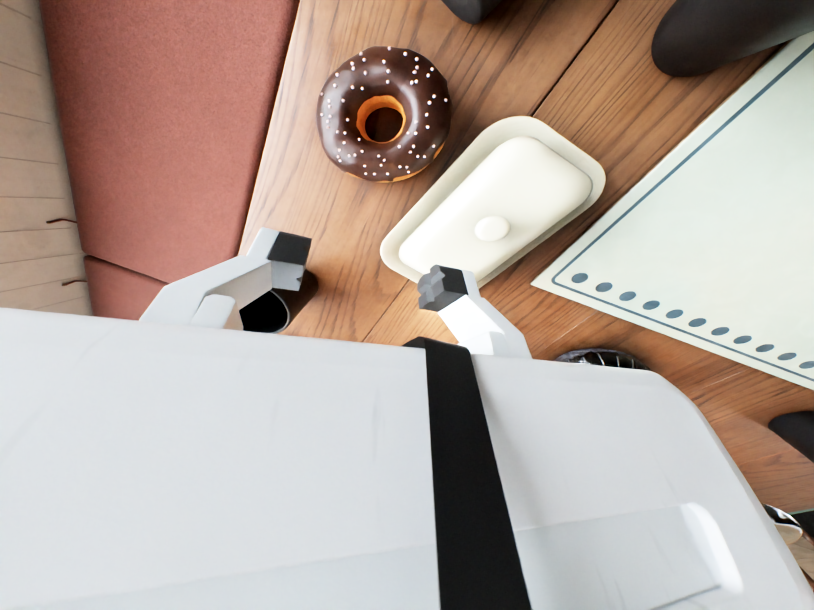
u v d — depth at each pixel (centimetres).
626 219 22.5
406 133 18.8
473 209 18.9
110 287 77.6
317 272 30.6
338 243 28.2
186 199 58.5
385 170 20.4
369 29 18.7
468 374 5.4
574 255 24.7
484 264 21.1
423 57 16.8
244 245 30.0
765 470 37.8
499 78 19.1
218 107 47.6
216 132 50.0
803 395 30.0
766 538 5.5
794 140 18.3
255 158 51.9
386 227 26.4
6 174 52.1
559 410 5.8
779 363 27.7
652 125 19.3
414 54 16.7
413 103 17.6
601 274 25.4
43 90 49.9
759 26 12.3
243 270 6.2
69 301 77.9
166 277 72.1
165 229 63.6
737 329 26.4
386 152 19.4
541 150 16.6
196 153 52.7
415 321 32.4
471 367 5.6
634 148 20.1
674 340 28.6
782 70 16.6
